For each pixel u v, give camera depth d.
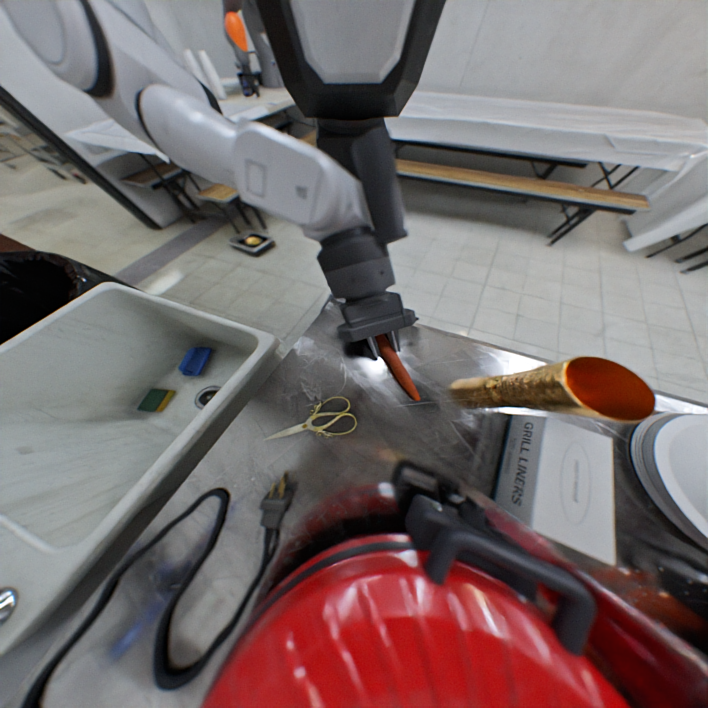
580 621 0.130
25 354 0.406
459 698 0.112
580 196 1.416
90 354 0.492
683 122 1.328
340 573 0.155
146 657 0.178
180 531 0.219
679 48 1.301
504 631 0.128
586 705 0.114
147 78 0.172
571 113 1.423
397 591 0.140
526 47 1.471
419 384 0.300
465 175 1.572
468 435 0.266
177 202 1.769
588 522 0.183
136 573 0.203
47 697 0.168
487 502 0.231
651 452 0.239
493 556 0.142
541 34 1.409
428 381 0.302
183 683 0.167
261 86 1.776
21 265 0.603
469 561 0.170
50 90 1.165
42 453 0.377
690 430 0.247
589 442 0.215
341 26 0.205
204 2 1.497
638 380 0.188
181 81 0.189
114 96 0.170
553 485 0.196
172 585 0.199
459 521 0.189
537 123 1.317
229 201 1.444
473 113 1.421
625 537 0.217
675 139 1.172
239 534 0.218
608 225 1.953
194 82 0.200
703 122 1.294
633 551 0.211
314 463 0.250
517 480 0.217
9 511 0.271
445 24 1.493
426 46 0.234
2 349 0.383
